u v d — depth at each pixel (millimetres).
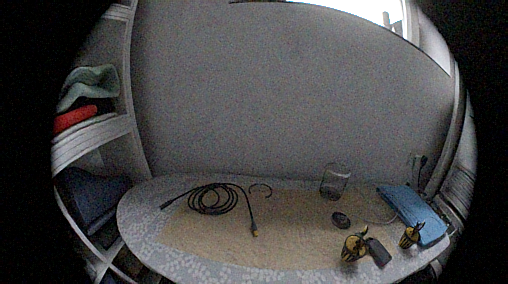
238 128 438
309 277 187
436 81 268
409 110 349
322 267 202
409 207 284
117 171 461
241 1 264
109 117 280
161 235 232
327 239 258
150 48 326
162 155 510
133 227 226
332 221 298
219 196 362
